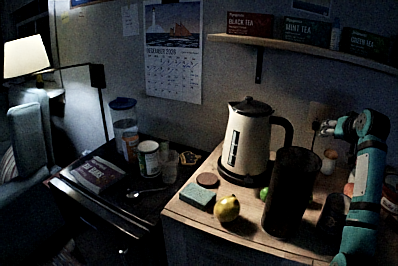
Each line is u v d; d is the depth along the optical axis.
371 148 0.367
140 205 0.678
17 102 1.224
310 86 0.711
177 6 0.798
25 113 0.994
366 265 0.279
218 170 0.730
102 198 0.692
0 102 1.293
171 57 0.904
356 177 0.389
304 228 0.522
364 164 0.372
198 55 0.849
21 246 1.016
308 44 0.543
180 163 0.885
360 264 0.283
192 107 0.962
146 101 1.064
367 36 0.465
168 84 0.964
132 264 0.659
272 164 0.673
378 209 0.326
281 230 0.482
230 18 0.611
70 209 0.720
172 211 0.585
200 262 0.604
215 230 0.532
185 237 0.578
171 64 0.918
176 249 0.626
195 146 1.039
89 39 1.078
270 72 0.758
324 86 0.688
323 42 0.517
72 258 1.274
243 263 0.532
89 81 1.203
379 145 0.360
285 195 0.442
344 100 0.671
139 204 0.681
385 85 0.579
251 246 0.486
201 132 0.993
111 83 1.125
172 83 0.953
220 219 0.528
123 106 0.827
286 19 0.548
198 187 0.633
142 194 0.723
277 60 0.729
